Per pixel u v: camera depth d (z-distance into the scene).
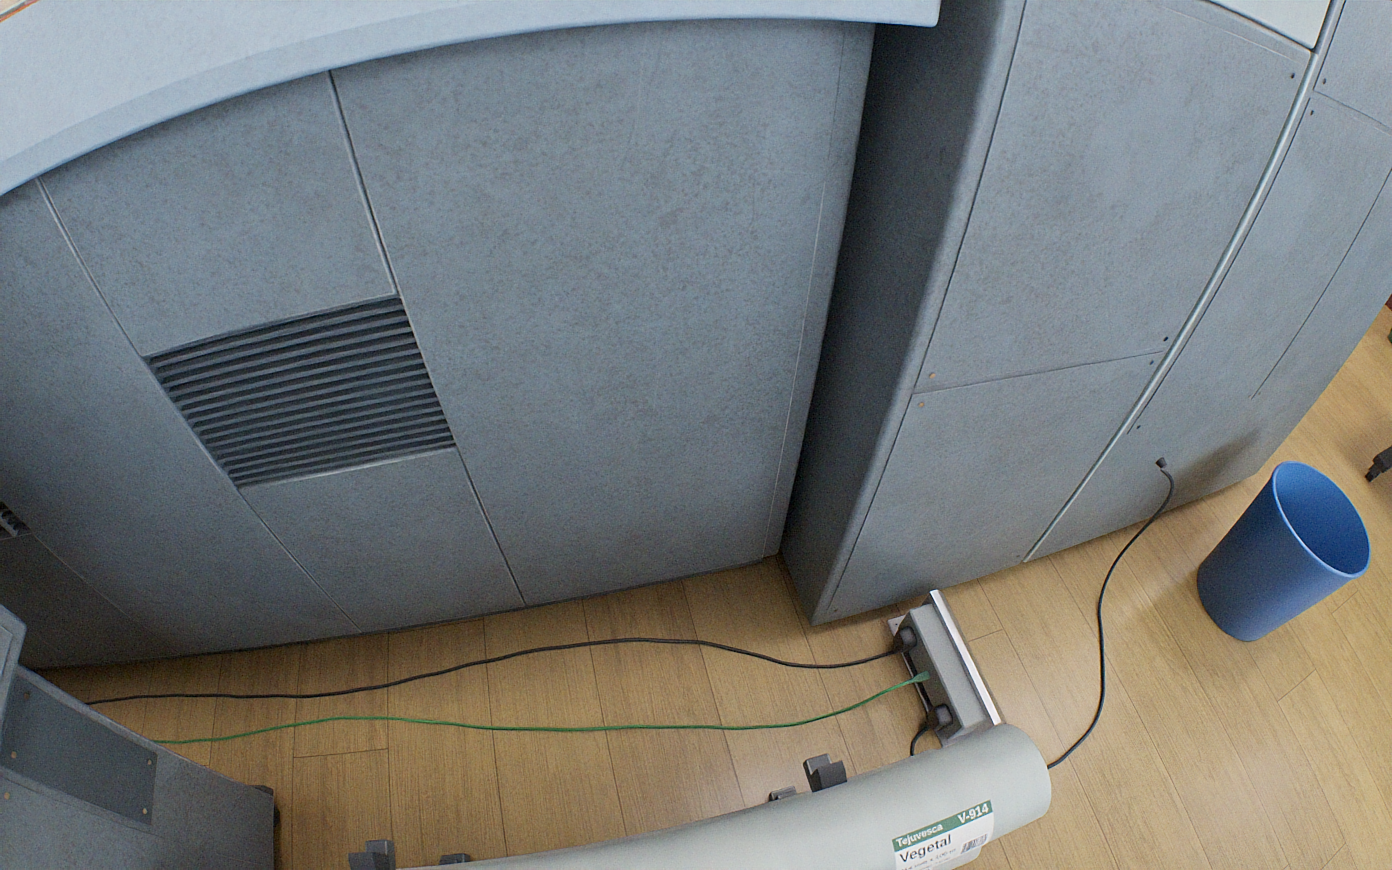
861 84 0.485
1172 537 1.182
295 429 0.624
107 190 0.360
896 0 0.353
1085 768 0.866
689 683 1.005
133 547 0.663
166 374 0.510
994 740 0.555
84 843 0.367
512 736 0.933
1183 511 1.231
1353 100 0.413
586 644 1.044
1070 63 0.365
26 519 0.564
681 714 0.967
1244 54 0.367
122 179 0.360
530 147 0.464
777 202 0.560
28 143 0.246
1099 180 0.455
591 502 0.832
